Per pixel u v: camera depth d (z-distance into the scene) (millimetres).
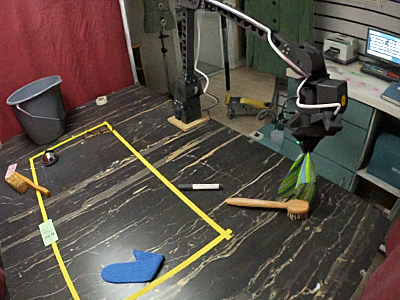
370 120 859
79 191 788
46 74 1208
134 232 638
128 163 895
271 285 471
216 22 3500
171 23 2346
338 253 500
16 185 777
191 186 745
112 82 1492
